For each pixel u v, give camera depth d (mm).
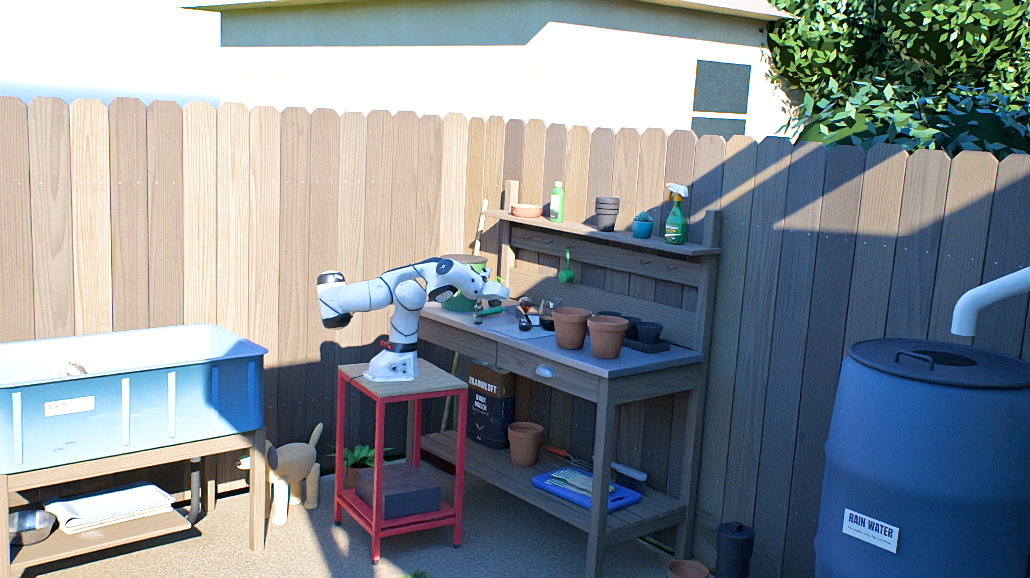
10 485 3331
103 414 3463
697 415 3902
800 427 3616
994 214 3040
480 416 4505
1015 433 2660
